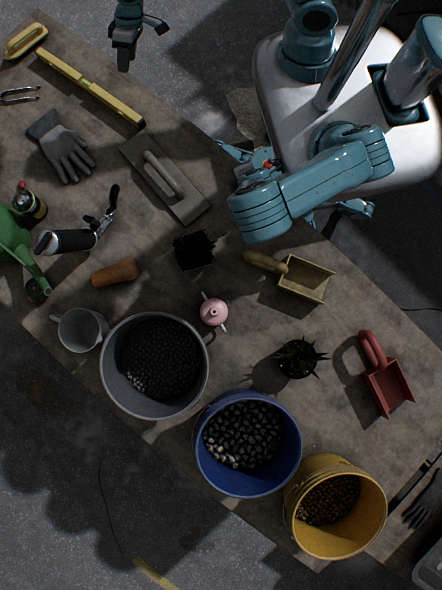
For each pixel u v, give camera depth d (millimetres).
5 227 1196
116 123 1378
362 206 1943
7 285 1349
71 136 1351
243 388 1344
